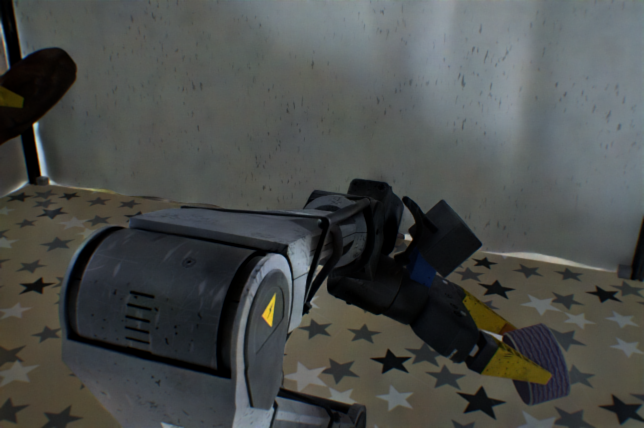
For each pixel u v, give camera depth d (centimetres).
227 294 24.0
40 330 87.0
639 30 92.6
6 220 119.6
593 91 98.4
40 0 121.8
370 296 57.1
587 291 100.2
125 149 128.1
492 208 109.1
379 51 105.5
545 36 96.6
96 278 25.3
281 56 111.2
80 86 126.4
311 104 113.8
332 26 107.3
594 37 95.4
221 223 30.0
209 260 25.1
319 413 44.6
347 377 79.3
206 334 23.8
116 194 132.7
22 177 135.7
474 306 66.0
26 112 73.2
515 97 101.0
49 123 132.7
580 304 96.5
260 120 116.6
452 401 75.6
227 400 24.2
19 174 134.5
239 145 120.2
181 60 117.5
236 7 110.2
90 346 25.7
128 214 123.4
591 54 96.4
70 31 122.0
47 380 77.3
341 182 118.0
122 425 29.0
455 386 78.2
